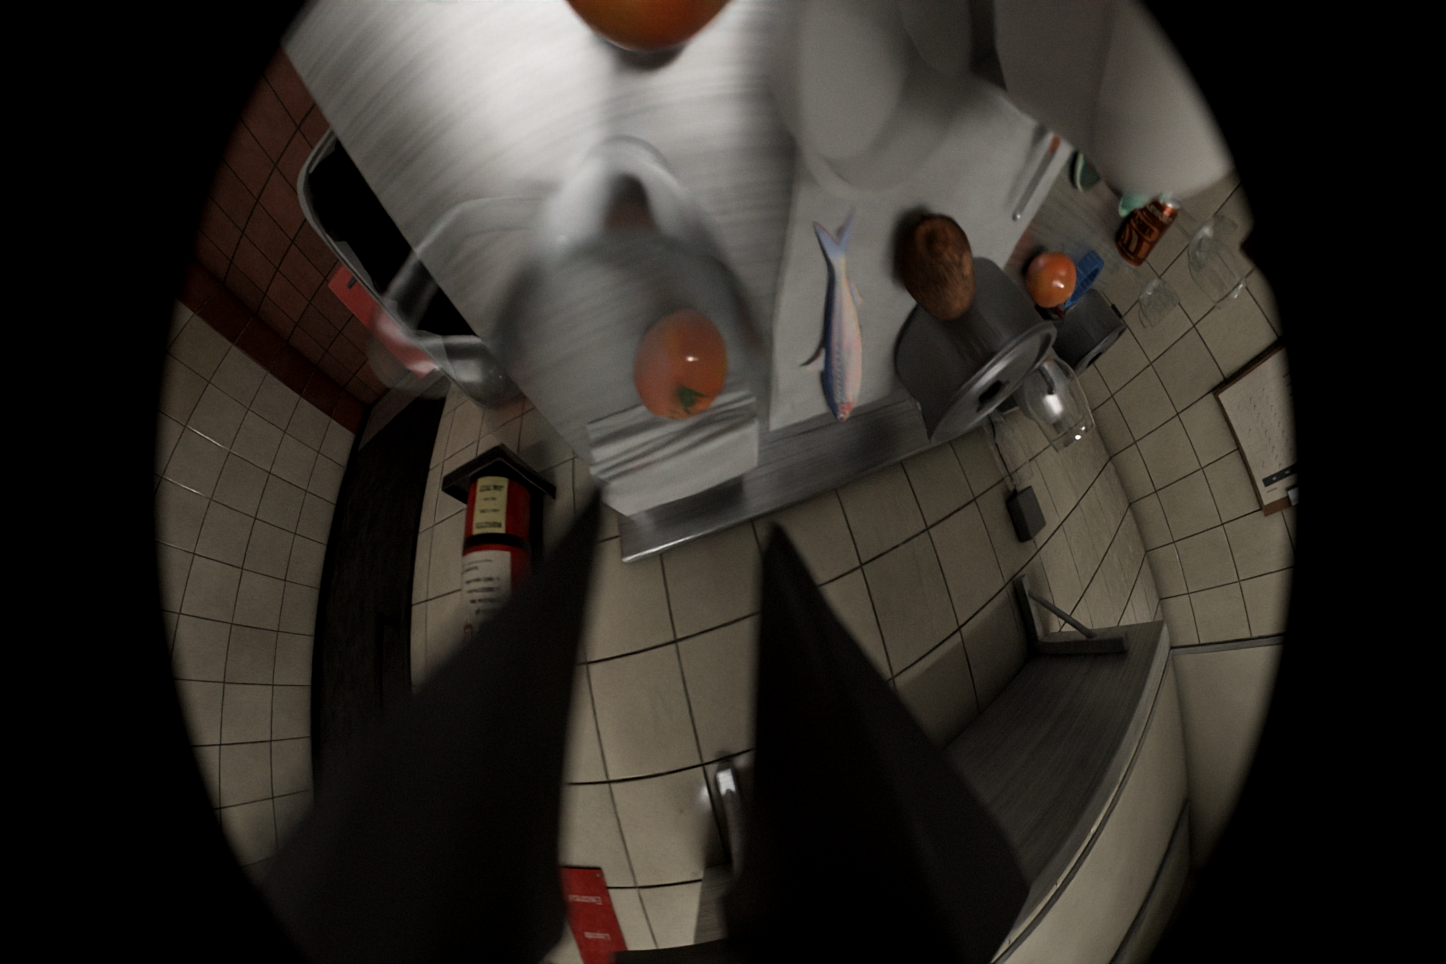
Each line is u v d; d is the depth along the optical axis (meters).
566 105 0.070
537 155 0.082
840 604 0.356
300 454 0.323
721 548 0.393
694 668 0.339
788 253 0.176
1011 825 0.109
